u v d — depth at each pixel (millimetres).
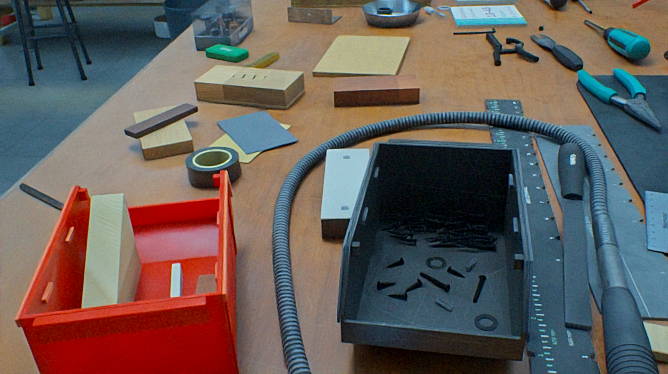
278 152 643
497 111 700
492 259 462
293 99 754
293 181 567
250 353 400
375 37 940
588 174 576
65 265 397
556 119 685
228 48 909
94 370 349
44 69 3235
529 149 618
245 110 740
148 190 586
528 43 913
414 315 413
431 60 866
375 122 697
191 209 493
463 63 851
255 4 1172
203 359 357
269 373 385
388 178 499
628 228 499
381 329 363
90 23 3974
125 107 763
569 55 818
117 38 3665
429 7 1066
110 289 400
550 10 1059
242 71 784
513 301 394
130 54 3395
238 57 887
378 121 699
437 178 490
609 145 628
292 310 416
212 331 348
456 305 420
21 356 406
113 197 434
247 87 740
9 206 570
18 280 475
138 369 354
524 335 346
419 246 479
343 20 1056
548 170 585
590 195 534
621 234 493
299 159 628
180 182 596
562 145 594
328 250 493
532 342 394
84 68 3225
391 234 494
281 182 589
